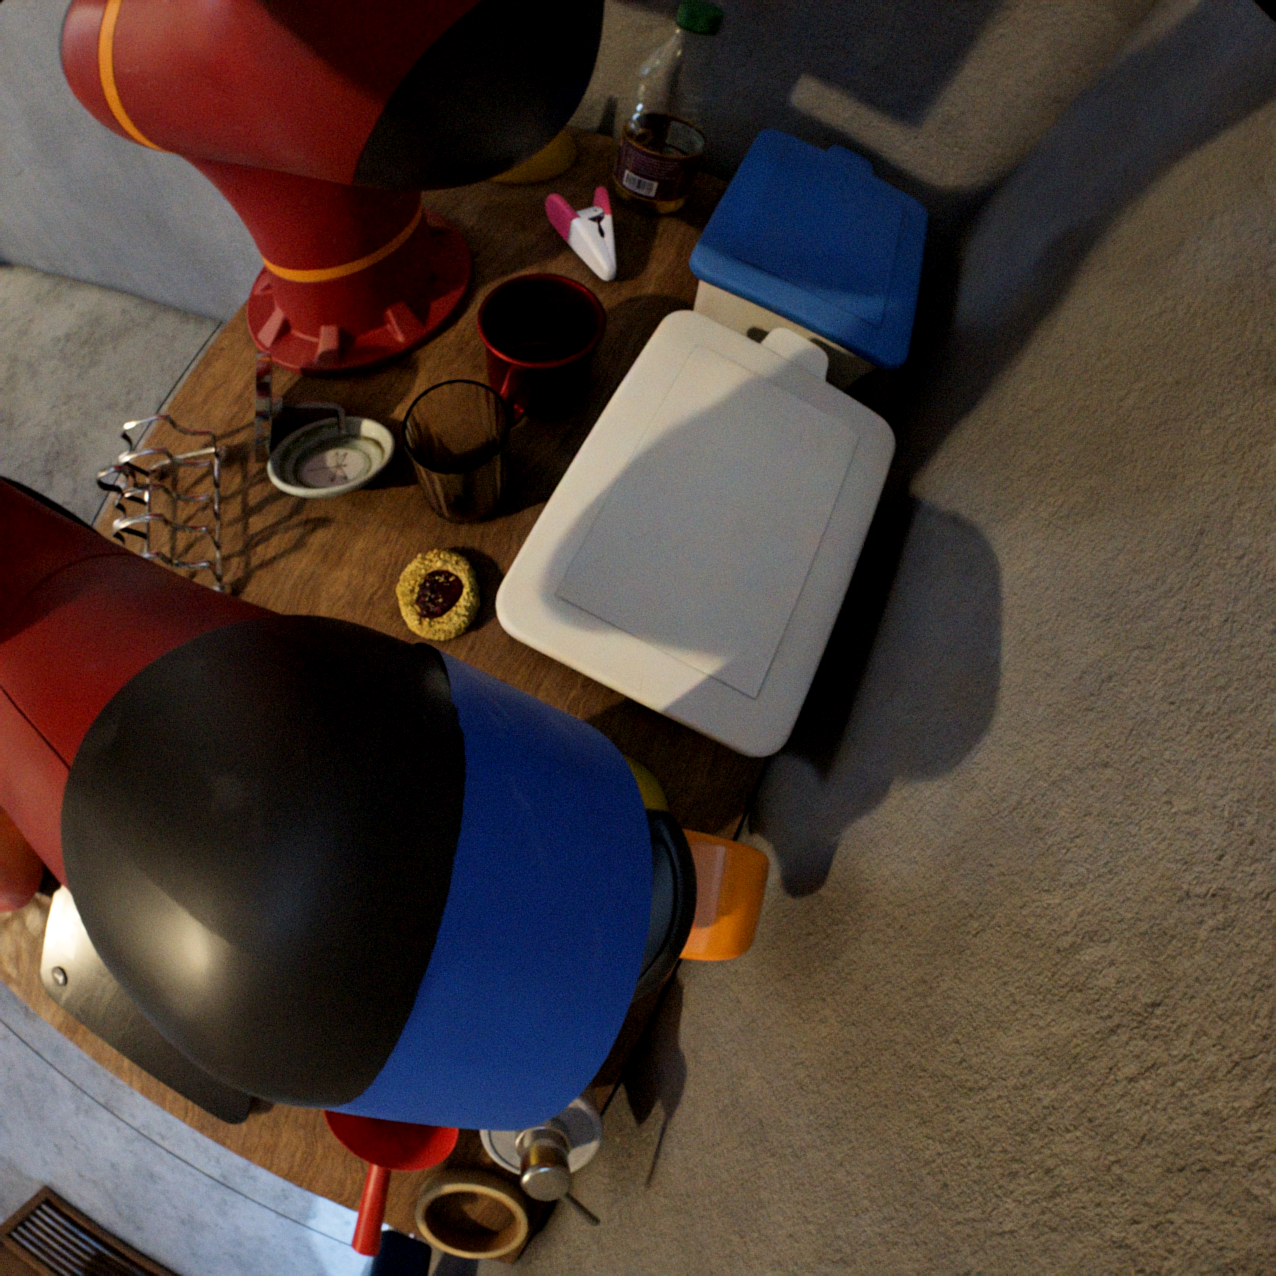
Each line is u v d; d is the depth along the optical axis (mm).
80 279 1202
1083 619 191
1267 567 110
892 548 398
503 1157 288
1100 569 189
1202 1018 85
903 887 234
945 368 415
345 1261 986
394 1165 314
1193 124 141
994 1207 105
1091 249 238
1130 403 190
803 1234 159
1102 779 155
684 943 177
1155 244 180
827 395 376
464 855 80
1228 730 112
